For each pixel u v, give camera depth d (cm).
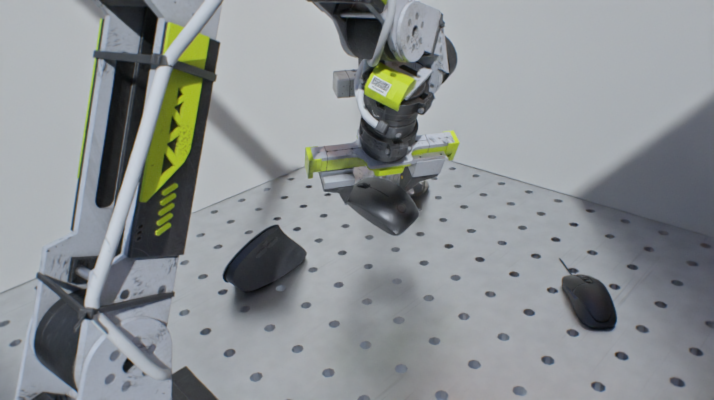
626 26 66.5
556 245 69.3
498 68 82.0
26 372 32.2
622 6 66.0
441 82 56.7
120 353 29.9
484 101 86.2
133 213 29.2
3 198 64.9
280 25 85.5
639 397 46.8
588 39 70.5
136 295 30.5
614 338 53.5
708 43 60.9
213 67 31.0
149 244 30.1
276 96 89.2
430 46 51.7
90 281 27.4
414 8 47.6
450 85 90.0
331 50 94.6
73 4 64.0
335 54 95.6
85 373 28.4
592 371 49.8
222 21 78.2
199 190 84.1
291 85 90.7
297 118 93.8
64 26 64.0
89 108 31.8
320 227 77.7
